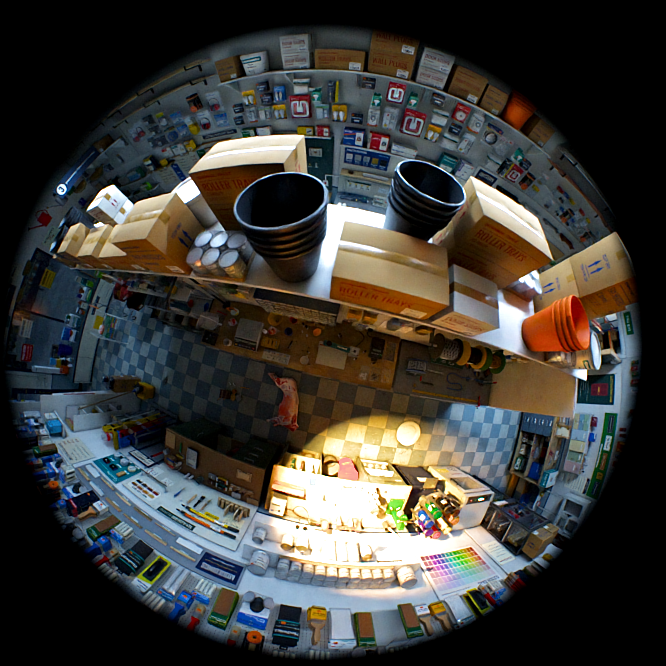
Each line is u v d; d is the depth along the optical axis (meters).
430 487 1.854
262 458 2.071
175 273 0.839
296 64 0.598
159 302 2.207
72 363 2.314
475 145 1.052
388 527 1.546
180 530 0.955
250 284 0.813
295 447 2.674
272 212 0.614
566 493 1.066
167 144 1.475
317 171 2.129
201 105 0.971
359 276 0.597
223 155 0.492
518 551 0.681
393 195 0.577
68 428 1.097
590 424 1.127
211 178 0.523
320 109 1.125
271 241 0.477
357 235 0.628
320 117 1.224
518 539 0.843
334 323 1.627
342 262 0.607
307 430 2.722
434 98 0.724
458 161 1.360
